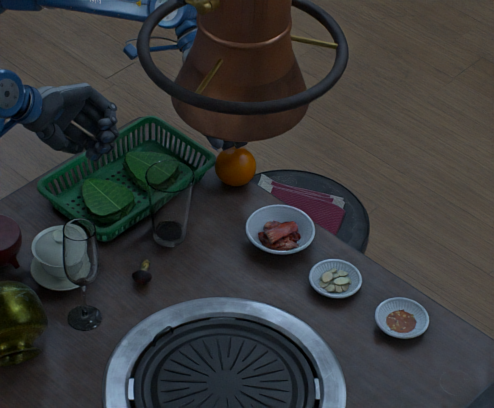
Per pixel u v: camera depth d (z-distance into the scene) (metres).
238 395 2.085
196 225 2.375
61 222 2.363
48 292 2.236
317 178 2.894
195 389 2.091
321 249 2.346
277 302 2.247
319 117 3.746
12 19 4.017
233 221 2.387
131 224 2.349
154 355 2.149
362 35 4.050
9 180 3.486
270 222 2.362
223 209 2.409
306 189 2.855
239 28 1.539
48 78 3.813
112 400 2.072
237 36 1.548
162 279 2.272
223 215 2.398
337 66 1.592
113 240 2.336
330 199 2.821
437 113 3.787
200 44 1.594
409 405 2.098
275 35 1.564
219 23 1.544
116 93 3.779
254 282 2.278
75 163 2.406
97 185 2.397
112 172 2.463
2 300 2.046
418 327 2.206
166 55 3.924
